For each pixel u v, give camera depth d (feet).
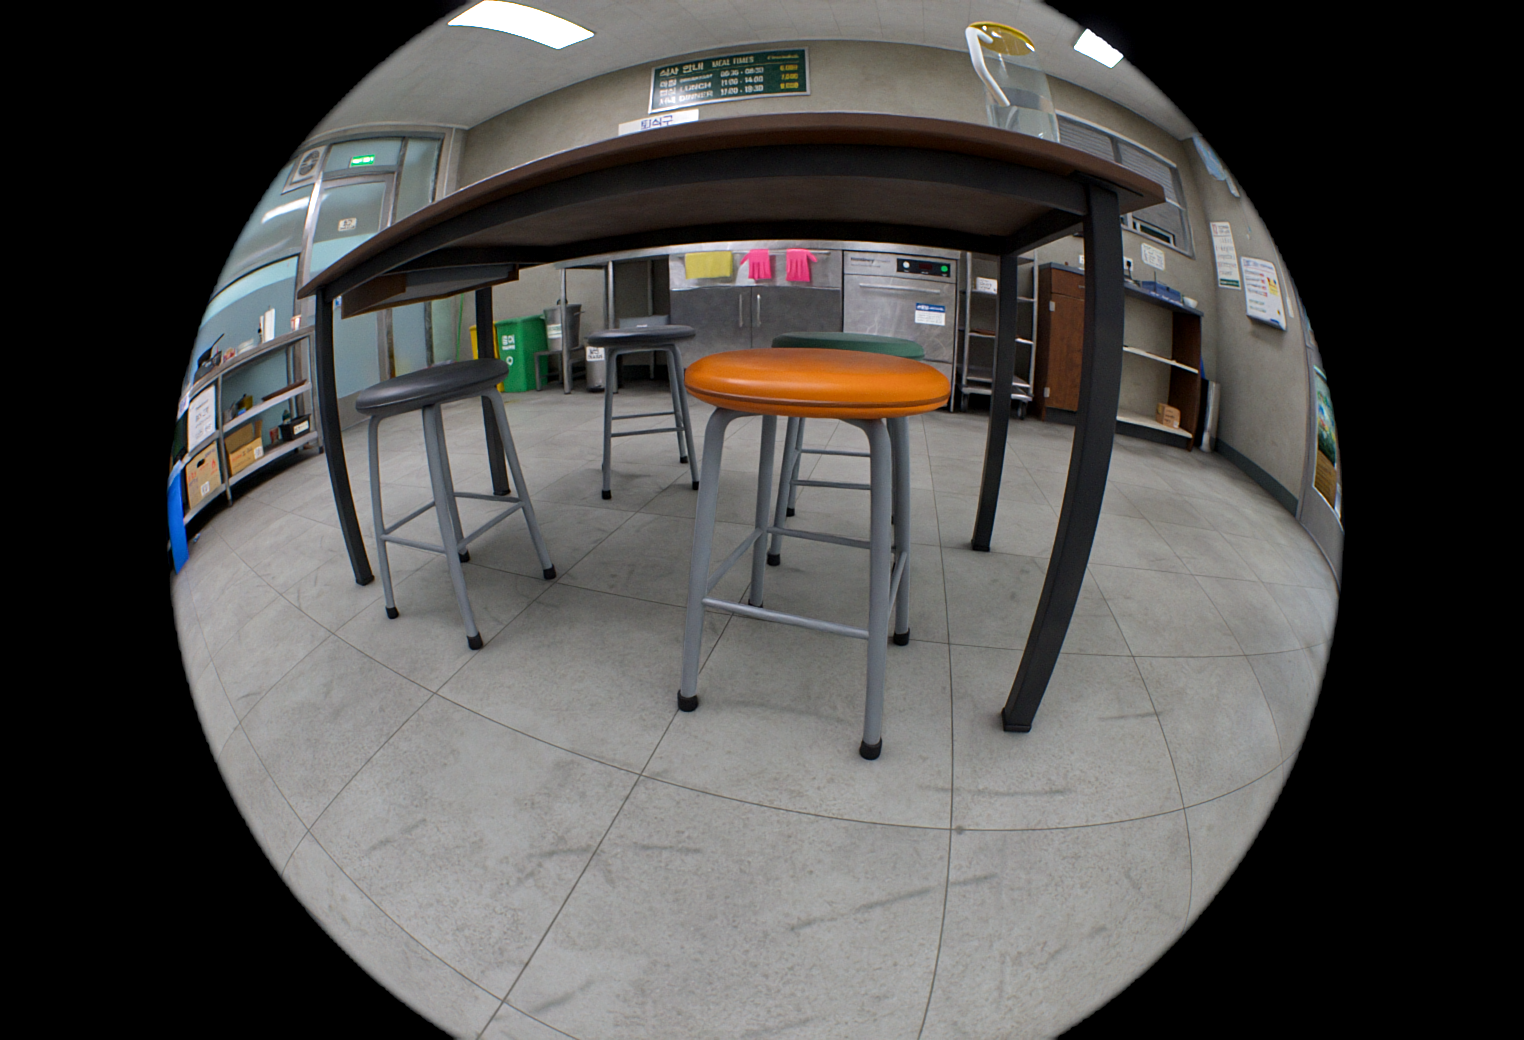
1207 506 4.976
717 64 8.539
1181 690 2.153
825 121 1.312
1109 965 0.780
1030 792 1.805
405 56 3.452
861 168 1.495
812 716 2.380
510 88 8.553
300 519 4.545
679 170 1.651
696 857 1.649
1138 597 3.155
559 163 1.569
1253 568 3.341
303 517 4.603
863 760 2.106
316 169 5.189
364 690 2.237
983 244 3.074
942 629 2.999
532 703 2.382
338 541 4.012
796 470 4.357
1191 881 0.926
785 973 1.177
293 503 5.086
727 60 8.440
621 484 5.336
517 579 3.522
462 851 1.488
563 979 1.057
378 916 0.980
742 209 2.903
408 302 3.531
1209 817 1.229
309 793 1.407
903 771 2.028
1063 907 1.204
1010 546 4.007
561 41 6.530
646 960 1.203
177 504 2.634
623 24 6.457
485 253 3.161
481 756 2.001
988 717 2.282
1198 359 7.085
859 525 4.397
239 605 2.663
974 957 1.121
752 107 8.985
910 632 2.987
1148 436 8.290
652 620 3.119
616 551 3.952
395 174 8.621
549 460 6.195
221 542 3.804
